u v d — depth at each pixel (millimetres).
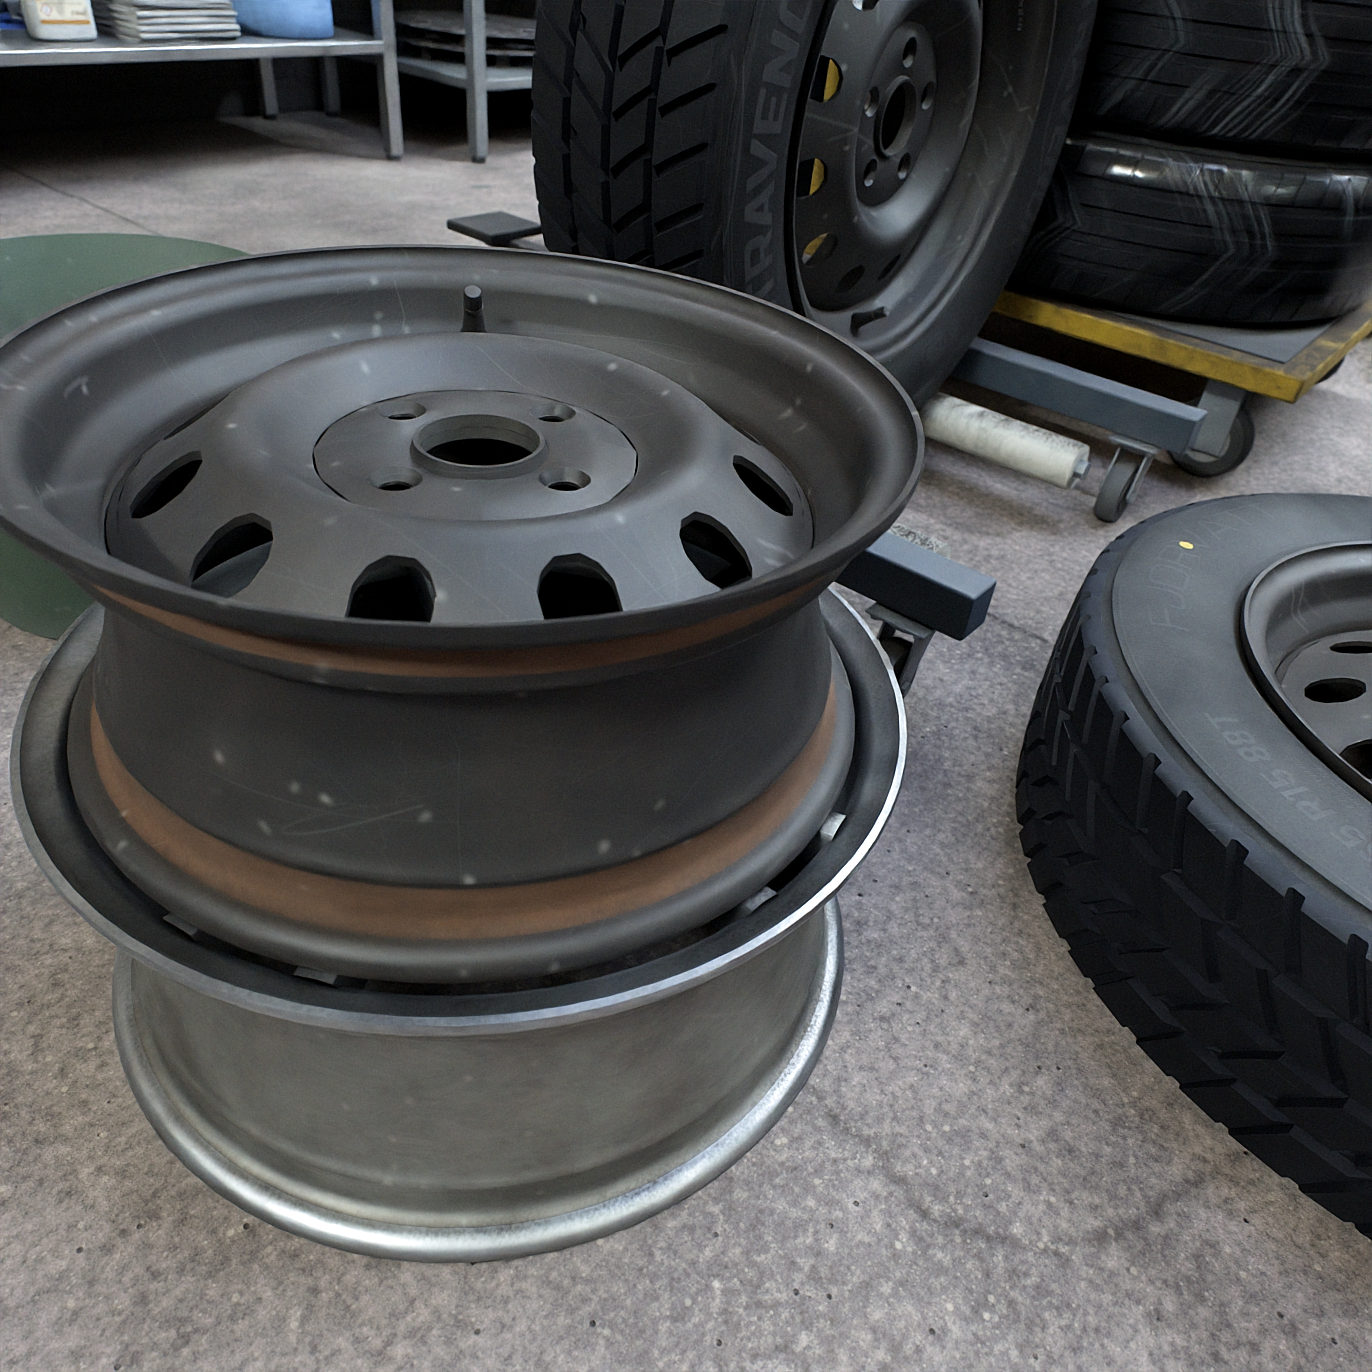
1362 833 512
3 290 870
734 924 437
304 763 376
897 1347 478
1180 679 605
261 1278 477
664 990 397
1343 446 1424
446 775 375
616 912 416
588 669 343
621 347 603
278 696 365
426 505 422
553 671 339
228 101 2406
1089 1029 627
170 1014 508
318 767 376
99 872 425
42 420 421
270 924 397
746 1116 549
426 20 2367
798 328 555
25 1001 577
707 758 418
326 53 2015
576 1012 386
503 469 450
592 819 397
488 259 602
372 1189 487
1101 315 1247
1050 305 1268
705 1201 524
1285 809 522
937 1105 578
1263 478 1312
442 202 2000
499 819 385
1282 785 535
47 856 420
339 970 393
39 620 814
